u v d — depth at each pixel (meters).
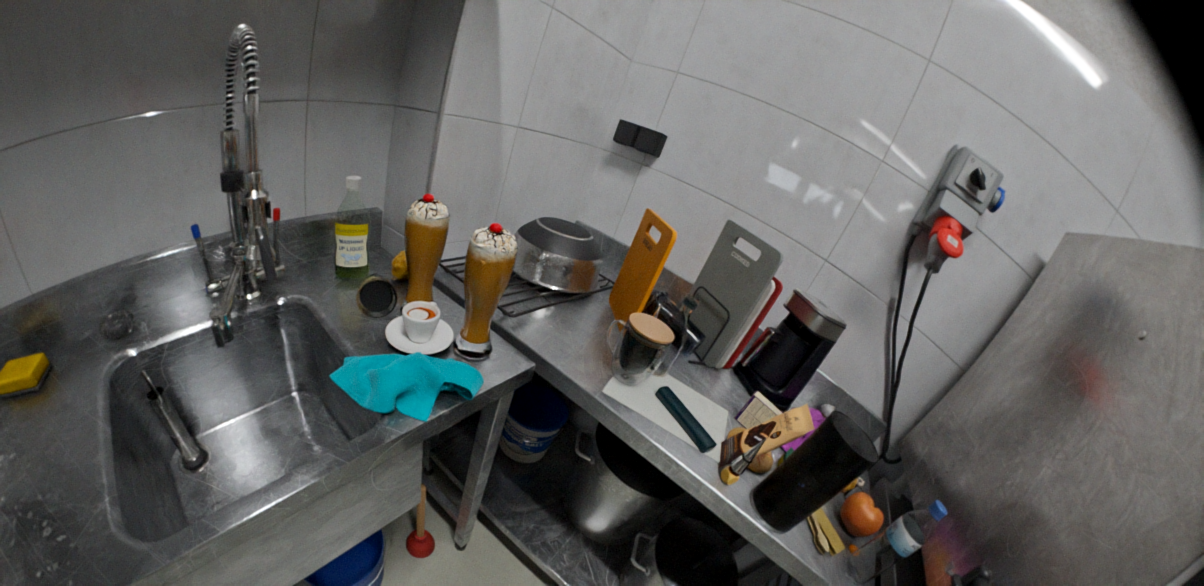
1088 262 0.192
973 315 0.511
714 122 0.767
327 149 0.605
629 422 0.602
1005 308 0.443
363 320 0.610
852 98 0.520
